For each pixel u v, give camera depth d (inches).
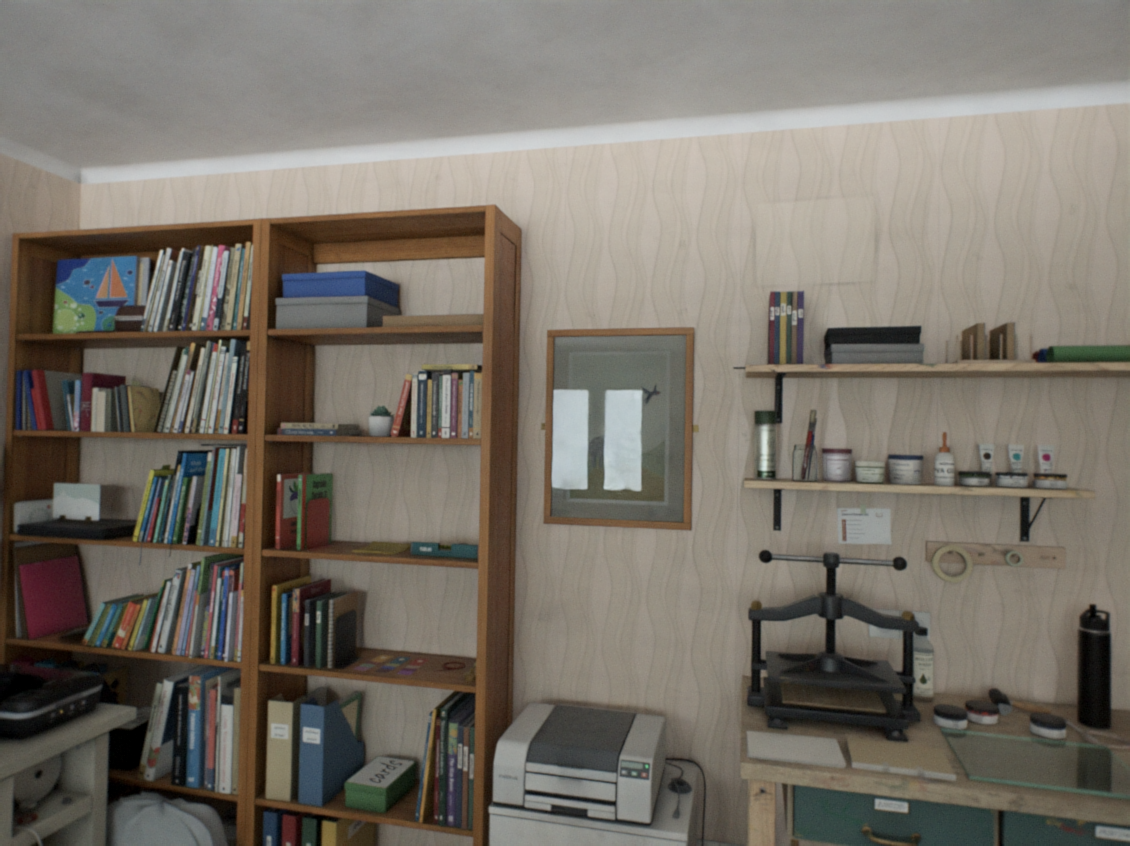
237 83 85.92
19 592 103.95
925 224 87.55
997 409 85.24
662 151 95.15
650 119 93.61
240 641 95.16
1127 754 69.48
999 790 61.77
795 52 76.90
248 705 94.41
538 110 91.61
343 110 92.59
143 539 99.59
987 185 86.08
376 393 103.80
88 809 85.35
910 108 87.86
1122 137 82.96
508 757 80.01
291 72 83.07
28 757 76.66
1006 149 85.70
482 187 100.84
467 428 88.75
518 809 79.35
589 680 95.65
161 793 110.44
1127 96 82.82
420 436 90.25
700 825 91.90
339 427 94.29
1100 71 79.68
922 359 80.07
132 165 112.96
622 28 72.98
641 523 93.71
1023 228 85.08
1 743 79.17
